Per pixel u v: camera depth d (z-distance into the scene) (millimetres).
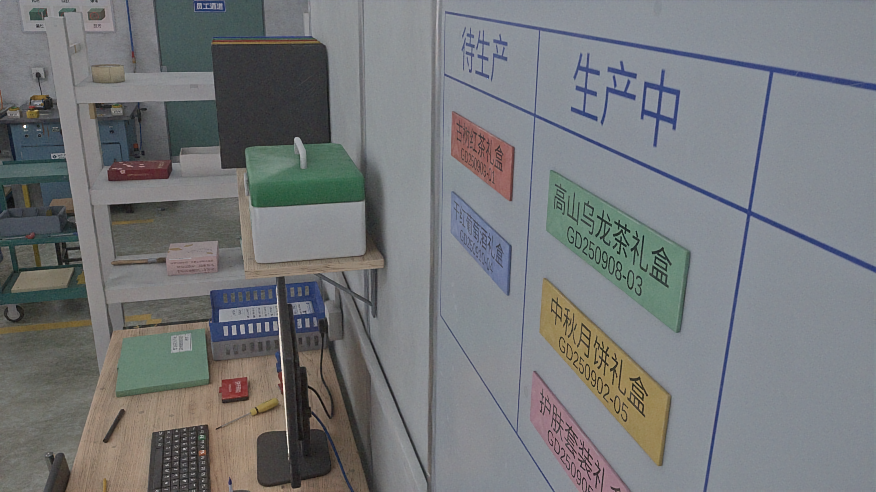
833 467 325
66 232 4204
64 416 3310
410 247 1181
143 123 6563
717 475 407
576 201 544
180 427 1926
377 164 1401
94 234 2399
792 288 340
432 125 908
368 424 1742
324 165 1409
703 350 411
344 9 1641
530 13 607
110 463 1781
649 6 437
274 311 2436
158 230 5711
